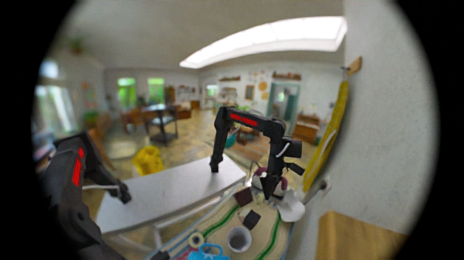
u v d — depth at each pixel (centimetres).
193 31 167.7
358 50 17.8
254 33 210.1
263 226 28.7
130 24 82.8
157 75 468.6
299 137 317.1
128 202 25.1
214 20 134.9
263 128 31.3
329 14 61.8
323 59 200.3
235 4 93.2
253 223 24.6
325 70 232.9
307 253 14.1
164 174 49.0
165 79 520.1
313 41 163.4
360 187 11.9
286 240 21.9
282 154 29.0
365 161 13.4
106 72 228.1
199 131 334.2
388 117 8.1
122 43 126.5
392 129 6.9
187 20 125.3
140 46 175.3
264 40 239.2
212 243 21.5
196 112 651.7
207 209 96.6
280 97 672.8
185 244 19.1
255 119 32.3
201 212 91.3
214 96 886.0
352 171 17.5
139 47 178.5
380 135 10.1
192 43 227.9
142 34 128.0
